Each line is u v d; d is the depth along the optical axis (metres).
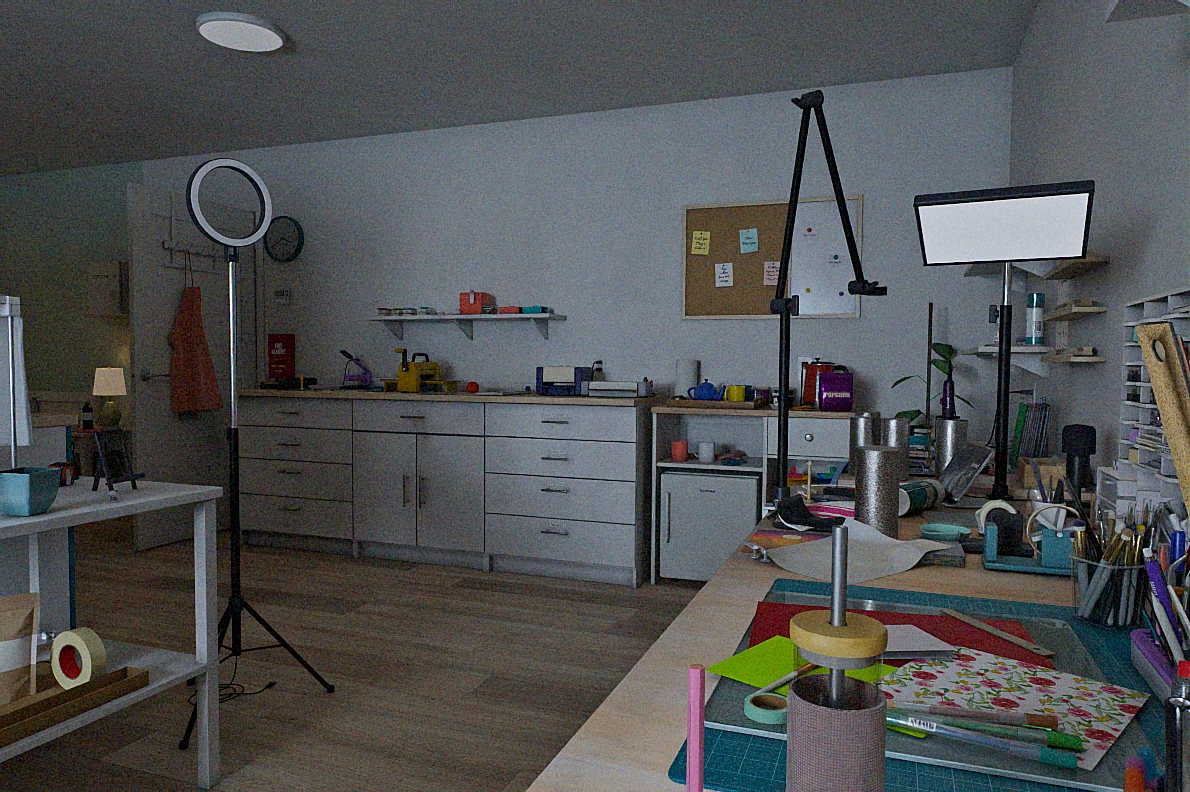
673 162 4.252
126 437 5.575
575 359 4.494
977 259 1.557
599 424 3.831
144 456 4.469
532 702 2.526
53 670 1.826
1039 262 2.629
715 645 0.896
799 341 4.064
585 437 3.859
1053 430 2.539
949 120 3.782
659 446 3.917
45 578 2.196
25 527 1.544
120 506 1.734
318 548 4.512
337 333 5.048
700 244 4.209
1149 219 1.623
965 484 1.752
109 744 2.229
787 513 1.551
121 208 5.644
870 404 3.958
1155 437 1.037
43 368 5.985
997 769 0.609
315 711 2.448
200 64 3.741
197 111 4.445
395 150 4.845
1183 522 0.928
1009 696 0.742
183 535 4.740
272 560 4.305
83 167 5.756
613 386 3.963
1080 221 1.397
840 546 0.423
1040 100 2.932
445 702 2.521
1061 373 2.439
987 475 2.251
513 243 4.597
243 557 4.366
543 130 4.504
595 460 3.846
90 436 5.289
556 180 4.489
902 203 3.869
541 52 3.564
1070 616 1.002
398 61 3.684
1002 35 3.341
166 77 3.916
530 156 4.538
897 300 3.895
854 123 3.930
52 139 5.033
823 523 1.515
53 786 2.006
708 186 4.193
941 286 3.824
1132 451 1.149
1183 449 0.380
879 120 3.889
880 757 0.414
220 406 4.746
